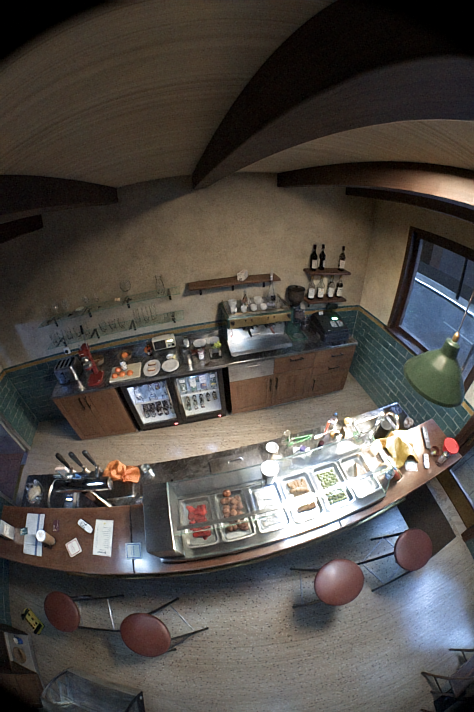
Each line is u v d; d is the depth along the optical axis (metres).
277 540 1.010
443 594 1.101
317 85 0.121
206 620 1.306
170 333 2.704
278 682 0.788
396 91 0.079
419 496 2.025
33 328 2.113
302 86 0.139
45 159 0.376
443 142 0.294
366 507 1.134
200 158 1.021
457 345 0.602
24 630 0.665
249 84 0.237
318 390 3.129
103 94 0.182
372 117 0.157
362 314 3.078
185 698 0.609
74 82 0.104
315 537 1.043
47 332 2.210
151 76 0.172
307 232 2.311
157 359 2.551
